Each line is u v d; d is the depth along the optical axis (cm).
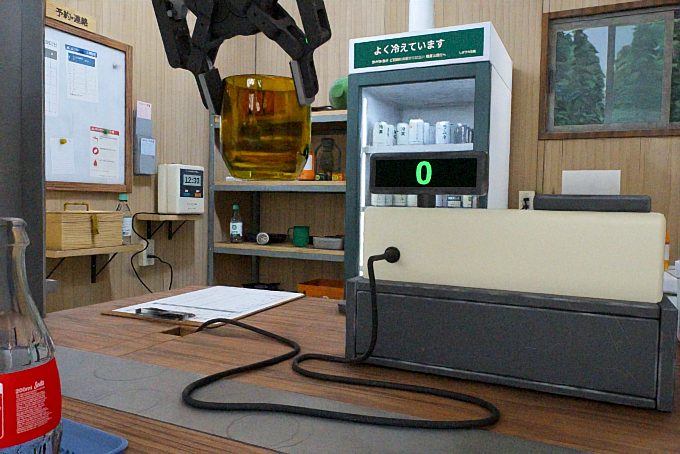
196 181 255.5
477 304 54.5
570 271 52.4
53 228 189.6
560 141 252.4
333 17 302.1
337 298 273.5
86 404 47.2
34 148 80.7
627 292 50.3
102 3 223.8
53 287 82.9
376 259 55.2
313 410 45.4
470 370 55.1
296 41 40.5
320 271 310.8
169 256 265.0
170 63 44.8
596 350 49.8
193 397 49.4
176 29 43.8
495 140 219.1
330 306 95.5
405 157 61.2
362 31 294.7
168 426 42.9
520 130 260.1
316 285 302.8
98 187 221.9
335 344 69.8
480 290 54.6
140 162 239.7
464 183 58.3
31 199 81.4
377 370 59.2
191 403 47.0
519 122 260.2
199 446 39.5
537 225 53.6
